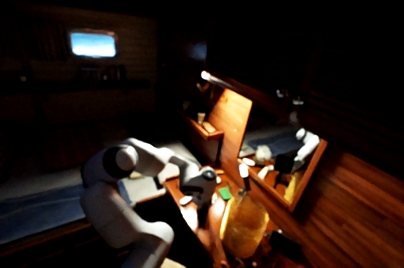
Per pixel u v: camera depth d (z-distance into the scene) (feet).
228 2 2.881
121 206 1.924
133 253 2.040
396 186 2.305
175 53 6.526
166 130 7.141
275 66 2.416
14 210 4.089
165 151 2.750
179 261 4.171
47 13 5.649
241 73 2.880
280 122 3.466
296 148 3.284
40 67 6.112
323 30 1.864
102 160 1.889
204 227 3.724
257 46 2.595
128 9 6.480
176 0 5.704
